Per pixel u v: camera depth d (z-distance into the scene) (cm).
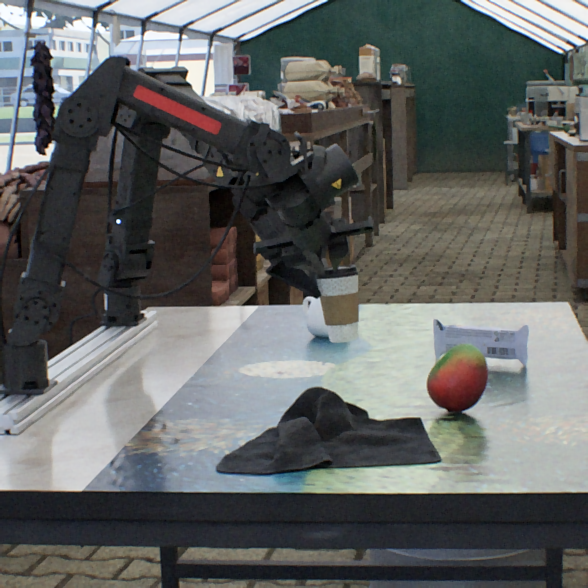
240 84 2079.9
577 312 766.9
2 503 160.6
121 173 249.4
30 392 197.1
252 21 1971.9
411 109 2061.5
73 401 207.2
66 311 430.0
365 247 1116.1
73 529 161.1
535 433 179.9
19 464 171.6
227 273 486.5
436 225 1282.5
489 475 160.9
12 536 162.0
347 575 297.0
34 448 179.5
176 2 1496.0
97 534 160.9
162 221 423.2
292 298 651.3
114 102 193.1
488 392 205.2
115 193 423.7
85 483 162.5
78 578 360.5
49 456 175.3
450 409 192.0
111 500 159.1
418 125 2084.2
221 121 197.1
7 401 192.9
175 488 159.3
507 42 2057.2
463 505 154.7
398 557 315.5
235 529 159.0
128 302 255.1
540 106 1531.6
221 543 159.4
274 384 215.3
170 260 424.4
